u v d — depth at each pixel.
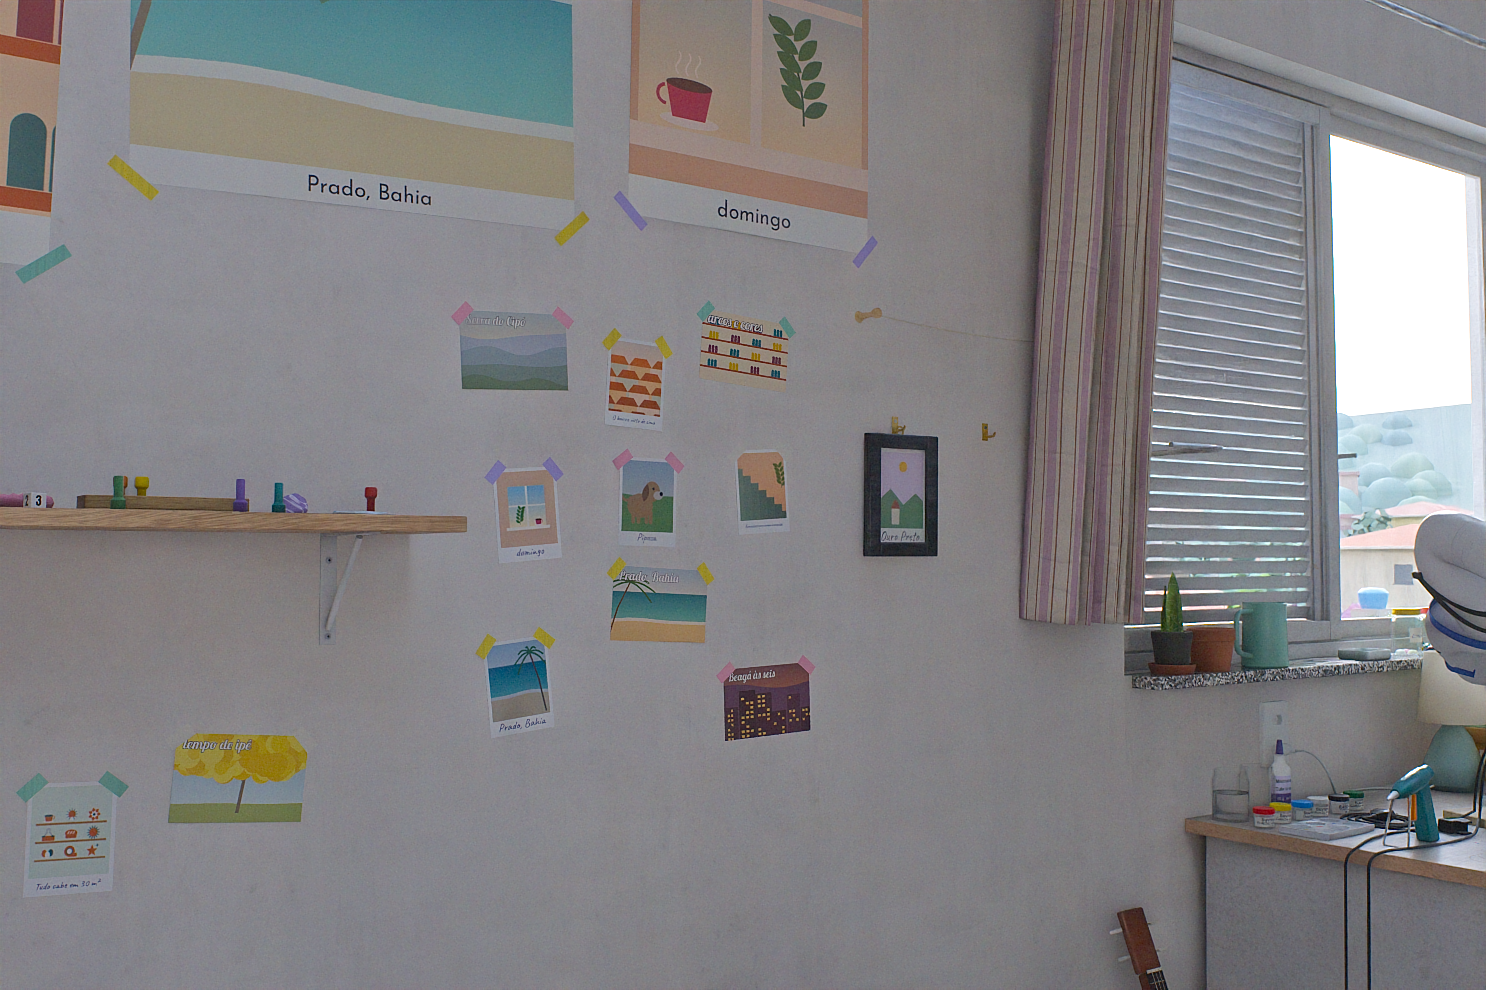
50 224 1.527
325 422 1.691
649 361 1.947
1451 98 3.159
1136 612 2.322
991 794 2.276
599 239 1.911
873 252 2.180
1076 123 2.251
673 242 1.977
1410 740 2.961
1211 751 2.590
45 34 1.529
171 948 1.567
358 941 1.687
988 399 2.305
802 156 2.109
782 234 2.082
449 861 1.756
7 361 1.498
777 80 2.088
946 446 2.250
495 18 1.836
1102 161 2.222
